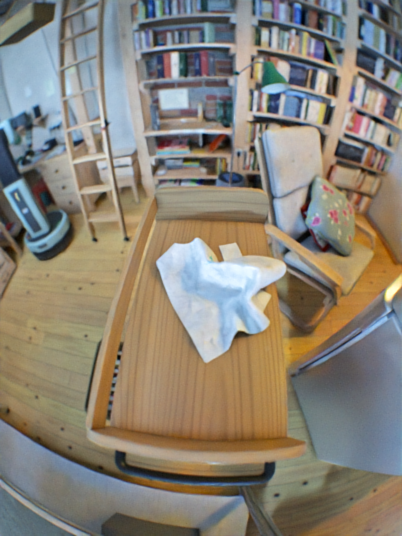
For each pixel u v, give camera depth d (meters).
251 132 1.571
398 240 1.560
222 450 0.257
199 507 0.544
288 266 1.216
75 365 1.159
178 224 0.726
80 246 1.797
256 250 0.648
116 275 1.586
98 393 0.317
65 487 0.524
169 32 0.962
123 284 0.451
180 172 2.046
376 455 0.372
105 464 0.799
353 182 1.782
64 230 1.692
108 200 2.232
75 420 0.943
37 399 0.982
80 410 0.986
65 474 0.575
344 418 0.594
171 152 1.785
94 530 0.380
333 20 0.484
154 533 0.381
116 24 0.803
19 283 1.555
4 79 0.863
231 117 1.580
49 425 0.890
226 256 0.632
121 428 0.360
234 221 0.730
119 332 0.429
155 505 0.543
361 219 2.019
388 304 0.418
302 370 0.963
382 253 1.699
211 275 0.516
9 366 1.086
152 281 0.586
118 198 1.523
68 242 1.785
